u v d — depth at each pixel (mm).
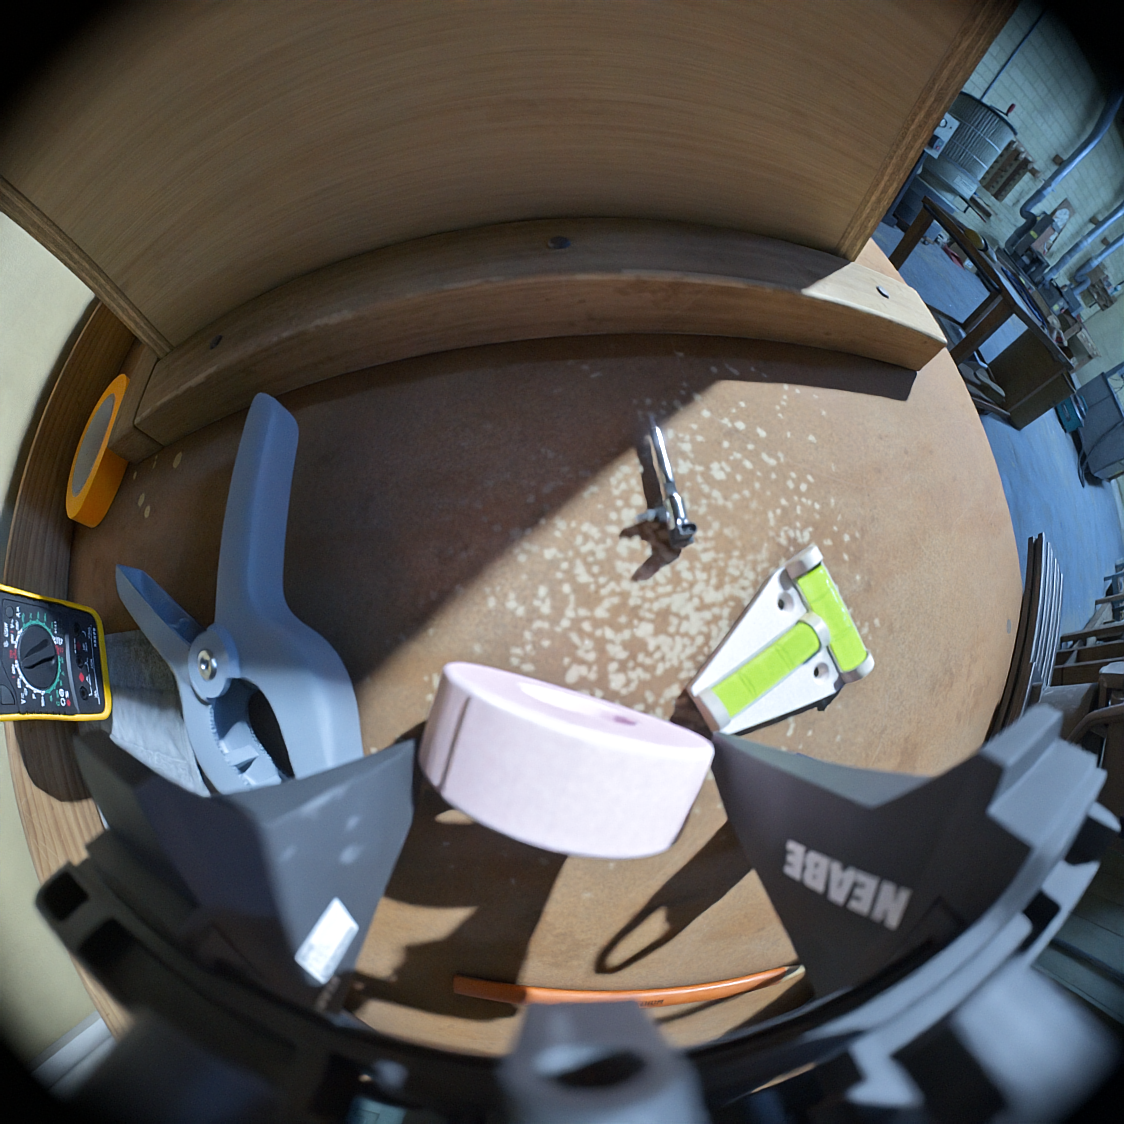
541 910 123
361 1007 100
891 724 137
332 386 159
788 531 151
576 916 122
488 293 131
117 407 128
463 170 102
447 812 130
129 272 53
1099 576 1141
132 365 172
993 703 138
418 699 137
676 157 101
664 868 127
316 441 154
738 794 80
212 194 53
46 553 101
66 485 124
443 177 104
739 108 65
